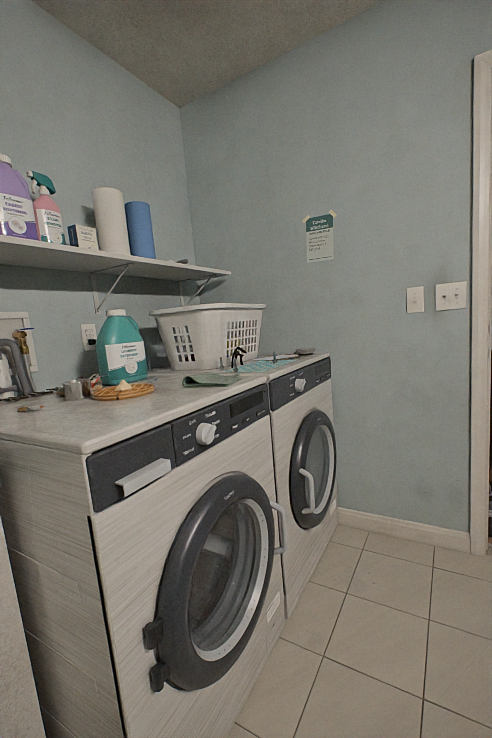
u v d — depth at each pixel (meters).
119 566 0.651
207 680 0.813
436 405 1.598
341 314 1.747
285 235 1.825
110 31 1.470
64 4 1.335
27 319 1.285
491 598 1.366
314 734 0.970
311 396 1.538
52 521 0.681
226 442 0.959
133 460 0.674
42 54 1.344
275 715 1.025
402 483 1.735
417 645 1.202
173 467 0.771
